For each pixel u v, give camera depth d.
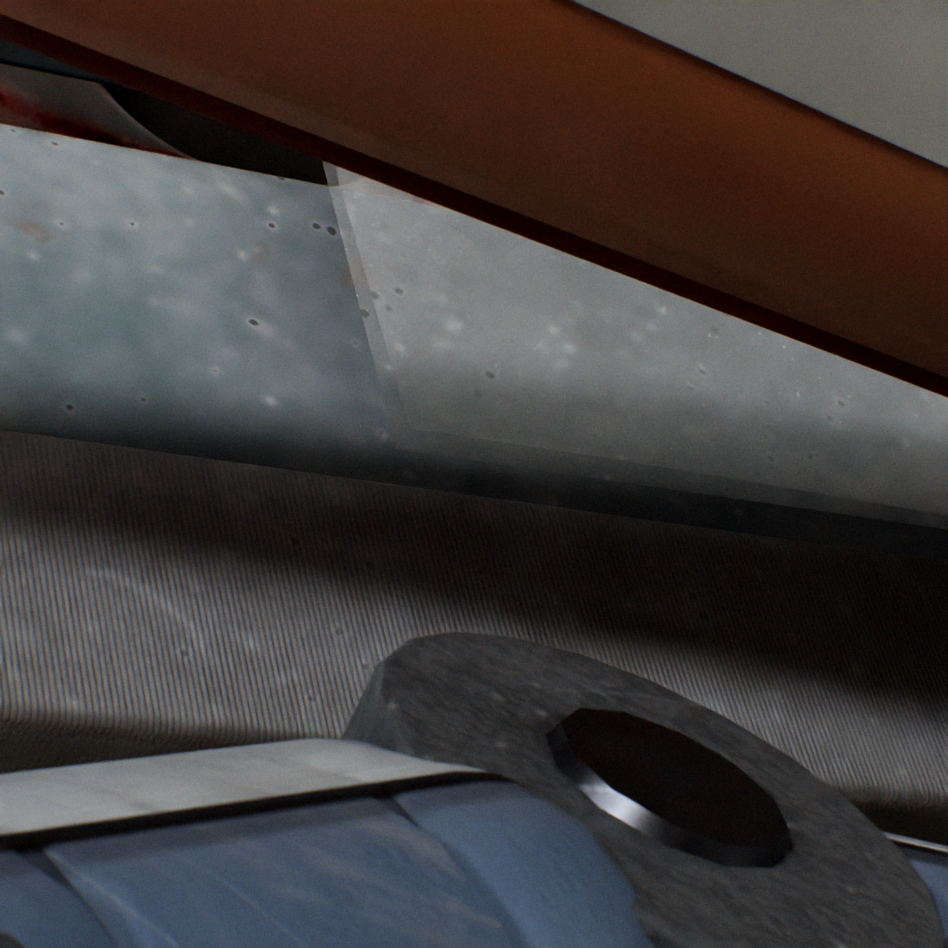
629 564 0.150
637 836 0.069
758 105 0.084
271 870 0.057
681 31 0.081
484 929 0.060
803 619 0.153
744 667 0.149
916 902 0.073
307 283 0.160
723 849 0.070
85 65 0.101
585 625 0.145
